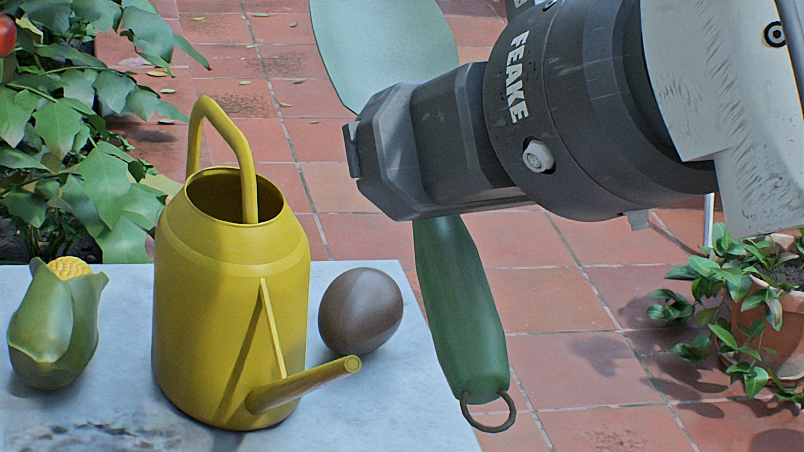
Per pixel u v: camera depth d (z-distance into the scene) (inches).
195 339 37.82
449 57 29.76
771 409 102.17
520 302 112.80
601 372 104.78
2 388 39.41
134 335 42.59
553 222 125.71
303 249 38.29
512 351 106.30
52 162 71.34
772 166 17.63
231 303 36.97
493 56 22.07
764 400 103.17
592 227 125.46
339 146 135.46
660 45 19.05
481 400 24.74
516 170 21.82
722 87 18.12
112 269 45.90
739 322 105.31
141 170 63.31
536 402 100.57
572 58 20.03
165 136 90.82
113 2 65.25
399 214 24.24
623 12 19.92
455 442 39.38
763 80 17.65
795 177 17.47
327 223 121.53
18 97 62.13
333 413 40.07
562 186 21.35
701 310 103.74
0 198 75.96
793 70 17.02
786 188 17.53
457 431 39.85
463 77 22.73
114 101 85.71
